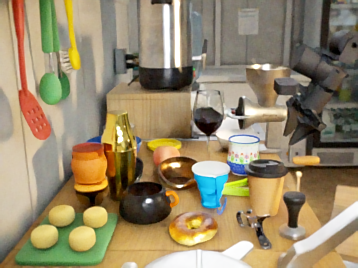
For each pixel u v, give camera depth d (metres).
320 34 3.346
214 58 4.054
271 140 1.321
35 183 0.916
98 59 1.528
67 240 0.784
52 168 1.035
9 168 0.798
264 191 0.864
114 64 1.826
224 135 1.390
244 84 3.402
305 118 0.906
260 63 4.051
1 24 0.768
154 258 0.737
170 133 1.489
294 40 3.983
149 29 1.453
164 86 1.489
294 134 0.930
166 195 0.878
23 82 0.739
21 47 0.724
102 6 1.597
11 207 0.805
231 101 3.443
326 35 3.305
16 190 0.828
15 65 0.822
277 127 1.309
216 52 3.989
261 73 1.219
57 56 0.893
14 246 0.818
